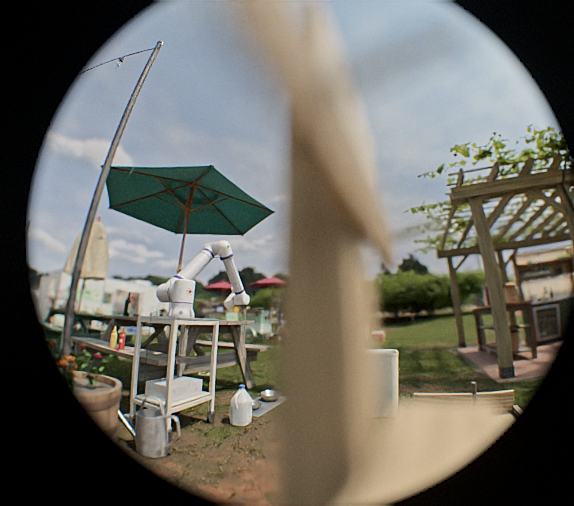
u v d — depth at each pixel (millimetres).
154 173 2588
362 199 219
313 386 224
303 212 288
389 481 170
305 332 244
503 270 5530
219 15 76
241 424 1617
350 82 147
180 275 1967
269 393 2338
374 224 275
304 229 281
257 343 8138
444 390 2313
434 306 12566
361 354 222
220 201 3426
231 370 3637
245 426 1618
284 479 206
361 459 187
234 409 1660
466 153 2552
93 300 9215
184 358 1758
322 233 269
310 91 118
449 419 289
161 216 3545
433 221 416
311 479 196
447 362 3805
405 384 2670
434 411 325
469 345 5692
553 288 4618
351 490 180
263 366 4005
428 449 218
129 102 1406
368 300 288
